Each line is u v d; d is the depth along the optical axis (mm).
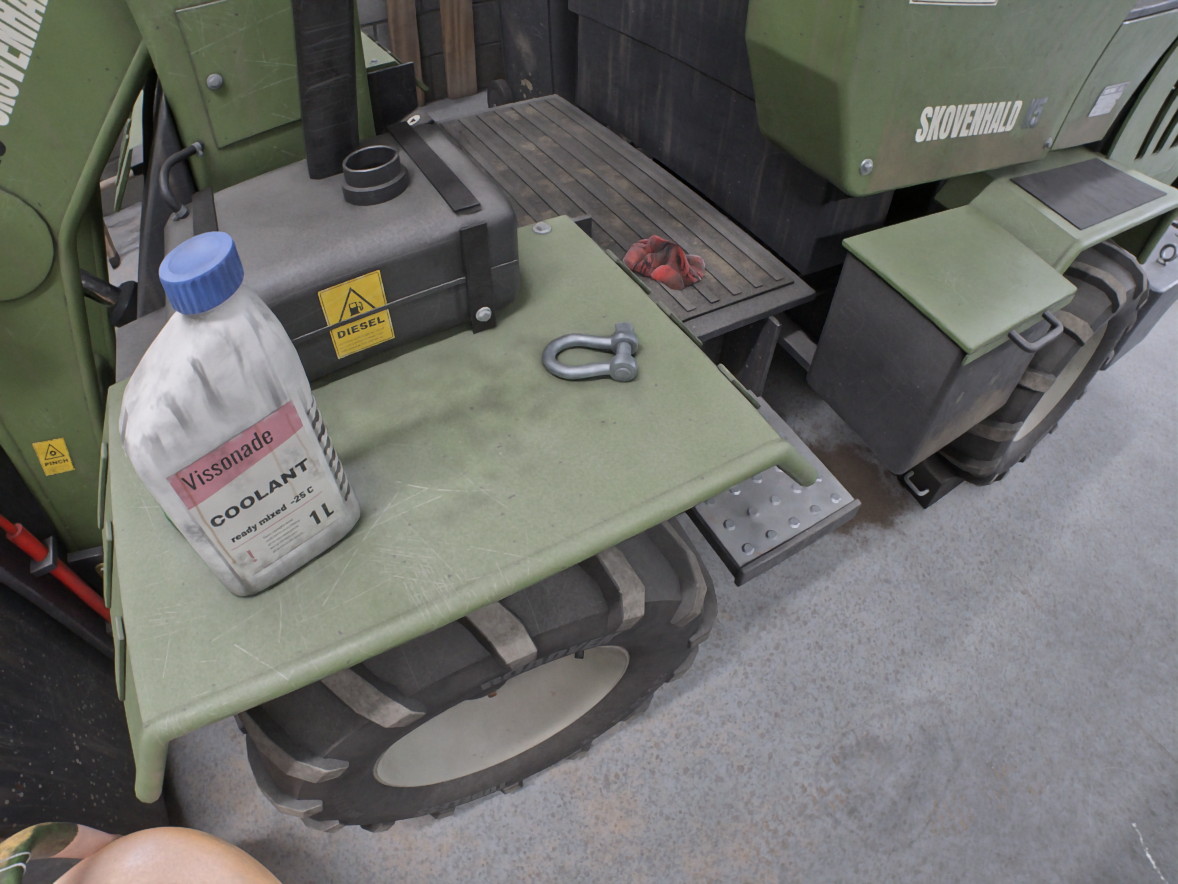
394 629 413
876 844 881
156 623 401
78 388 675
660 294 904
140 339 586
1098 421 1466
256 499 368
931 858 856
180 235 493
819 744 998
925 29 556
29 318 581
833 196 872
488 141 1191
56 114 475
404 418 522
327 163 528
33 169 493
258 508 373
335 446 504
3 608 649
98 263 855
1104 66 781
